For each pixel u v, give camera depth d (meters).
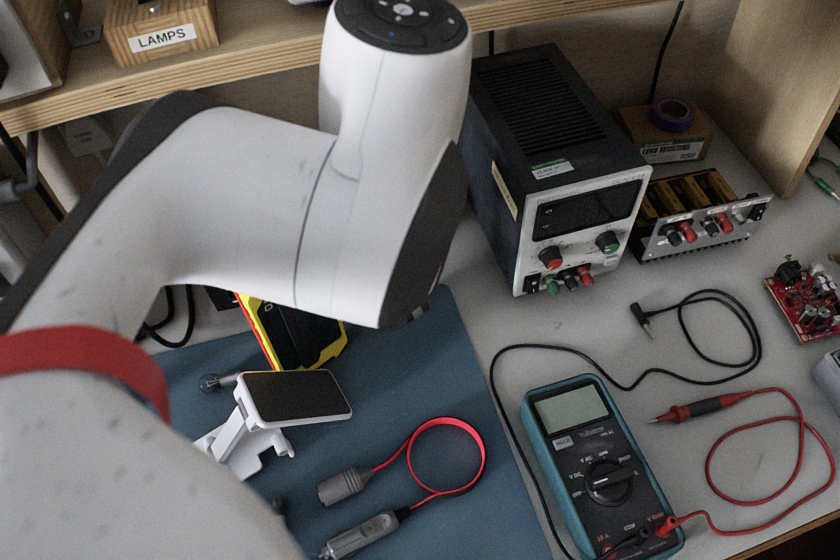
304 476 0.589
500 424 0.613
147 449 0.148
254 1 0.435
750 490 0.563
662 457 0.588
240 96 0.715
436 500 0.570
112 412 0.158
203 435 0.617
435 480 0.582
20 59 0.355
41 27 0.361
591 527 0.517
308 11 0.422
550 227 0.608
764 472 0.573
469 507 0.565
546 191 0.571
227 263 0.292
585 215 0.609
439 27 0.293
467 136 0.718
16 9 0.338
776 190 0.789
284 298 0.306
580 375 0.600
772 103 0.752
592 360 0.651
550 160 0.597
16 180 0.430
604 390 0.590
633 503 0.528
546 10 0.435
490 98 0.659
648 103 0.882
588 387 0.595
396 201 0.283
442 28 0.293
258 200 0.279
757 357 0.649
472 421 0.616
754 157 0.816
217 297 0.680
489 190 0.685
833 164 0.817
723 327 0.673
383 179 0.283
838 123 0.858
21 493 0.129
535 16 0.437
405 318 0.503
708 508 0.556
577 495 0.534
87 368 0.170
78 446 0.143
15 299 0.196
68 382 0.164
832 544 1.194
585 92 0.660
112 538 0.122
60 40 0.391
